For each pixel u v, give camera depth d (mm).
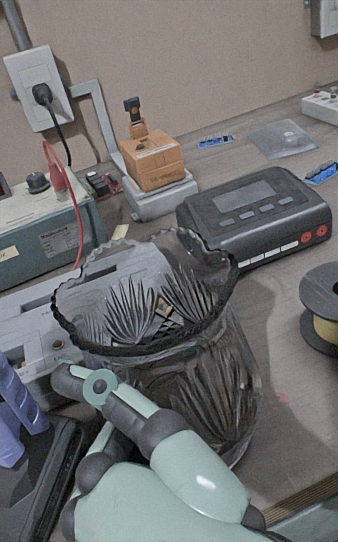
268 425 323
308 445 305
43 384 352
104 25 679
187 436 144
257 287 443
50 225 505
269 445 311
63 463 302
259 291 437
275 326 397
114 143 774
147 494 130
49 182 559
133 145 577
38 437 288
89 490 139
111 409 157
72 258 540
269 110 815
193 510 126
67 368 171
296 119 756
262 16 758
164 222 579
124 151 580
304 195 462
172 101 783
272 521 295
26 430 276
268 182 482
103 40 690
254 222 447
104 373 164
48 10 643
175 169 564
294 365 360
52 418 317
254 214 454
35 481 288
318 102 726
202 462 135
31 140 733
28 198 546
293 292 426
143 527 124
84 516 135
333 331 354
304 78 851
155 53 729
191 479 131
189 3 706
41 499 285
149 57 729
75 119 740
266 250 448
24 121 713
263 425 324
